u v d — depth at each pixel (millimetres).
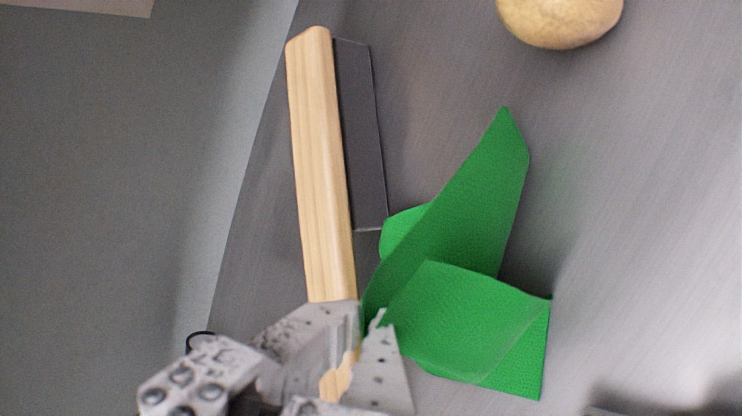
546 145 214
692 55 162
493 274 224
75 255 361
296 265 354
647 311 182
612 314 194
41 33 256
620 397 190
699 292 166
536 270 220
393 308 159
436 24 254
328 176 257
